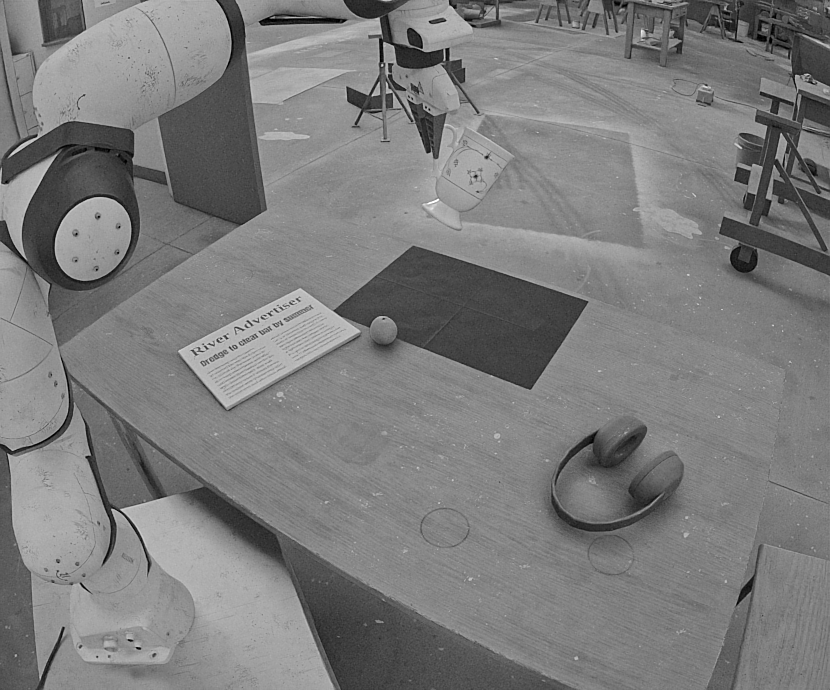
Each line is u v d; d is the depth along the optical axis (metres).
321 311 1.154
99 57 0.374
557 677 0.603
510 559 0.741
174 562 0.852
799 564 0.964
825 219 3.165
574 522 0.760
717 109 4.928
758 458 0.844
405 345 1.084
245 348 1.071
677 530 0.756
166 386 1.004
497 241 2.823
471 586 0.711
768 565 0.976
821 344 2.190
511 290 1.212
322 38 7.315
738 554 0.711
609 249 2.770
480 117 4.308
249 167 2.704
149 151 3.444
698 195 3.303
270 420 0.942
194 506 0.942
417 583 0.716
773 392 0.959
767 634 0.857
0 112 2.089
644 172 3.538
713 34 9.593
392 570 0.732
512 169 3.508
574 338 1.092
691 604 0.661
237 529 0.910
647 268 2.641
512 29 7.732
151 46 0.397
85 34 0.378
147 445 1.845
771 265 2.689
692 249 2.787
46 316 0.458
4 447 0.471
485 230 2.907
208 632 0.760
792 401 1.936
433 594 0.703
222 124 2.647
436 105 0.703
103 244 0.394
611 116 4.447
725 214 2.531
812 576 0.935
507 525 0.783
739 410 0.930
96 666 0.687
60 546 0.470
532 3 10.683
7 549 1.462
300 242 1.381
